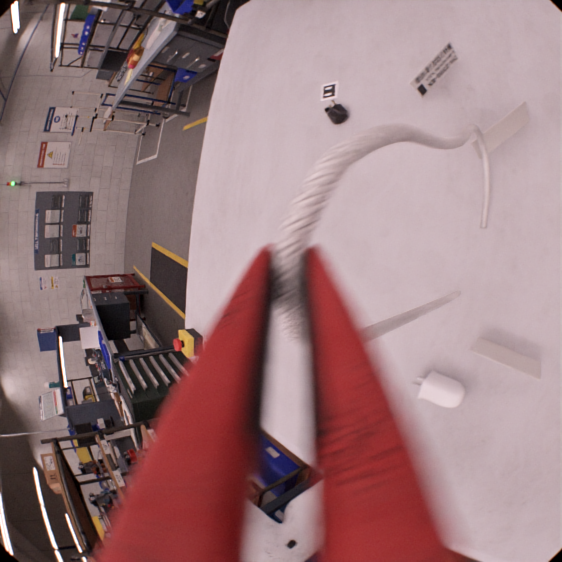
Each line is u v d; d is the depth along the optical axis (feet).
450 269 1.157
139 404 5.338
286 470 4.713
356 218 1.515
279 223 1.955
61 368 7.473
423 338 1.267
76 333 10.507
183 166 9.219
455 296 1.026
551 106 0.643
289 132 1.832
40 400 6.122
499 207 0.956
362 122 1.418
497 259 0.986
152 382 6.118
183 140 9.287
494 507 0.843
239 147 2.261
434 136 0.439
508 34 0.656
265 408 0.198
